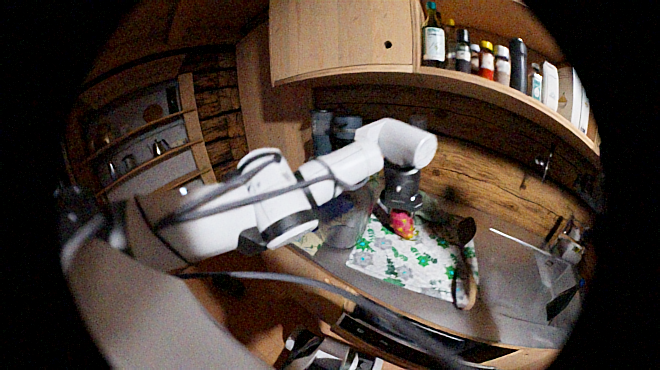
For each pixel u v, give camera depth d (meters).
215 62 0.873
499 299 0.239
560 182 0.216
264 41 0.754
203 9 0.341
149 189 0.874
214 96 1.060
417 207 0.377
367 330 0.321
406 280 0.352
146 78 0.456
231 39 0.802
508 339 0.134
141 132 0.670
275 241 0.173
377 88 0.621
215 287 1.047
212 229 0.137
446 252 0.409
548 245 0.292
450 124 0.513
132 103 0.492
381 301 0.324
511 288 0.248
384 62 0.328
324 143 0.789
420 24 0.230
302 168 0.234
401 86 0.555
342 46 0.357
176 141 0.911
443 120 0.522
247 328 0.876
